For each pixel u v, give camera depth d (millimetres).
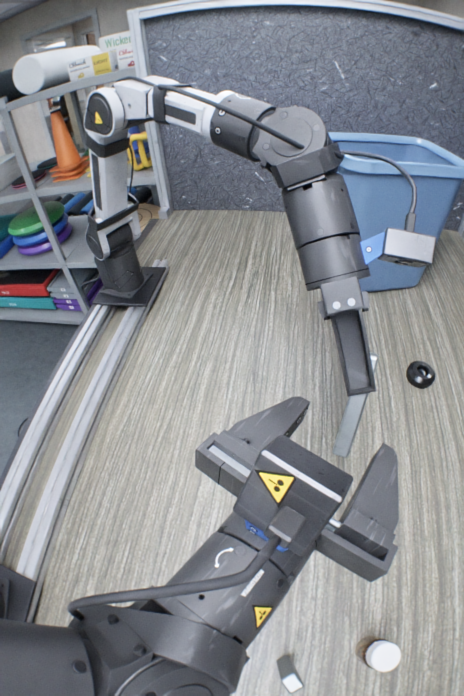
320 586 339
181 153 840
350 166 460
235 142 269
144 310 660
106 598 96
